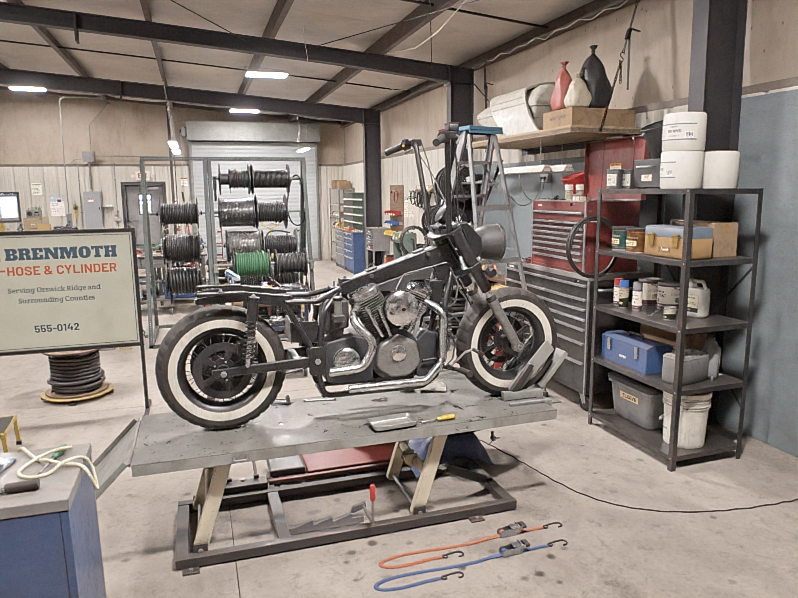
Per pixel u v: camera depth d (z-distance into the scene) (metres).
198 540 3.025
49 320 4.818
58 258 4.772
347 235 13.964
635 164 4.351
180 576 2.920
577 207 4.962
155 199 15.193
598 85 5.354
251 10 7.055
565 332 5.210
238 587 2.844
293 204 16.019
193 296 9.635
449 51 8.345
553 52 6.822
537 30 7.084
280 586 2.845
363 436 3.115
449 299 3.547
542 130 5.555
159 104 14.719
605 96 5.390
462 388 3.840
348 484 3.783
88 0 6.992
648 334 4.595
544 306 3.660
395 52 8.601
